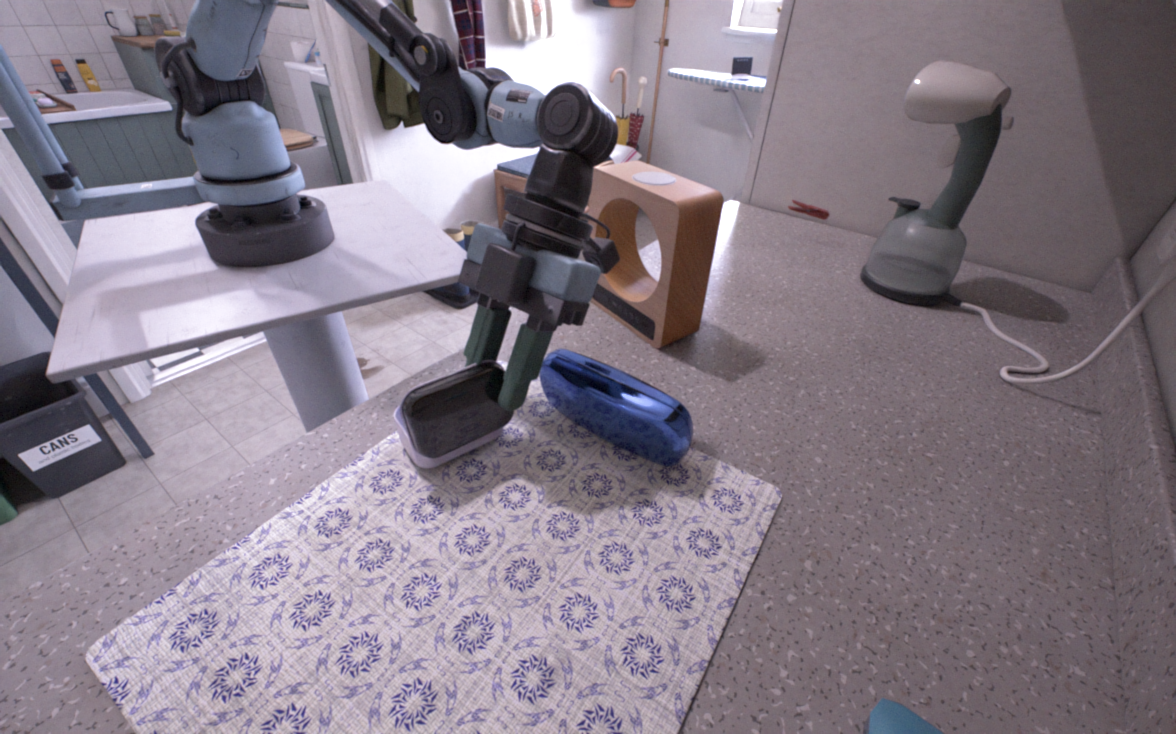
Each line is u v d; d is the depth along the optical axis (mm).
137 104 3083
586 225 373
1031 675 320
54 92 3235
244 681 297
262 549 365
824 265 802
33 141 537
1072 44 662
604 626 331
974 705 304
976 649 331
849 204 913
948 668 321
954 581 370
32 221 1418
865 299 716
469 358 411
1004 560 386
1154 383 477
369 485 415
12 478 1497
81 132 2930
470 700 294
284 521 384
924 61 760
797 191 958
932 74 595
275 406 1791
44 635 315
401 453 444
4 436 1294
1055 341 645
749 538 389
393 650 314
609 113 373
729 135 3048
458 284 2354
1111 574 380
